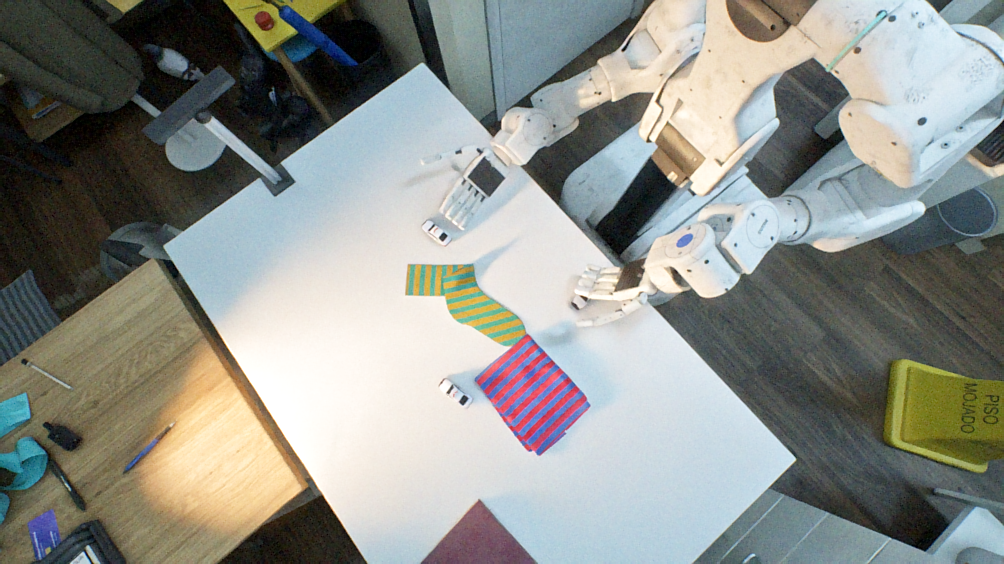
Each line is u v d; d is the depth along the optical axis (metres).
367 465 0.889
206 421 0.950
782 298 1.702
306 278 0.994
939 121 0.523
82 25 1.354
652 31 0.908
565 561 0.832
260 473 0.919
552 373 0.907
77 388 0.979
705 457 0.867
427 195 1.033
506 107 1.931
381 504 0.870
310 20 1.513
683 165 0.996
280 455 0.927
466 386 0.920
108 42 1.449
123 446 0.944
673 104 0.897
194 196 1.915
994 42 0.493
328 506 1.581
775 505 1.213
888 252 1.730
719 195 1.416
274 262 1.007
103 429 0.955
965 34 0.508
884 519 1.500
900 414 1.539
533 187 1.028
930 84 0.517
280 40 1.496
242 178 1.928
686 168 0.994
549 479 0.869
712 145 0.910
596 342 0.932
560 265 0.978
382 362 0.940
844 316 1.675
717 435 0.877
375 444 0.899
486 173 0.966
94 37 1.390
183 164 1.939
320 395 0.928
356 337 0.956
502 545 0.827
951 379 1.431
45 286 1.838
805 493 1.529
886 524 1.496
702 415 0.887
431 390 0.921
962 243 1.701
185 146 1.961
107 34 1.450
